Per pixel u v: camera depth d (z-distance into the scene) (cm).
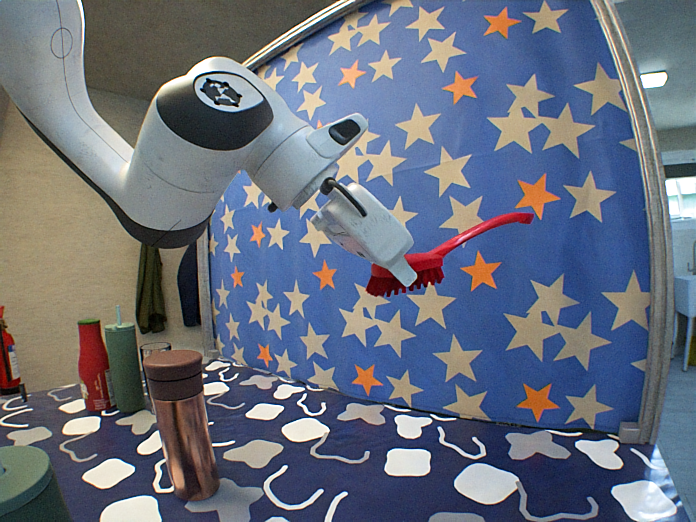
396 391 62.3
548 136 44.1
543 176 45.1
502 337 49.8
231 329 96.4
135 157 22.0
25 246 126.4
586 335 41.8
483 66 50.1
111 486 31.0
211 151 20.8
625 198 37.3
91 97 154.3
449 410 54.9
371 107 64.8
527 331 47.2
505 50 47.0
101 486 30.4
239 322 93.0
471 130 52.0
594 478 28.6
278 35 143.6
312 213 75.0
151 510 28.3
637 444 31.9
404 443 46.7
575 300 42.7
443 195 55.8
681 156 213.2
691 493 73.3
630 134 36.3
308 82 75.9
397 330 62.3
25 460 11.3
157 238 26.6
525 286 47.6
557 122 43.3
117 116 170.5
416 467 39.7
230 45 146.4
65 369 139.6
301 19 132.7
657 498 21.2
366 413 59.0
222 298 100.1
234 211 94.0
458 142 53.6
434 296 57.5
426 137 57.6
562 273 43.7
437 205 56.7
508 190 49.1
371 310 65.3
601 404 39.2
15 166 120.0
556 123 43.4
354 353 67.5
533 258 46.6
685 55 114.7
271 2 118.3
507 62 47.0
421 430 50.4
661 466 25.7
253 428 53.2
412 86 58.9
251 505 32.1
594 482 27.9
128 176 23.6
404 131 60.4
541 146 44.9
